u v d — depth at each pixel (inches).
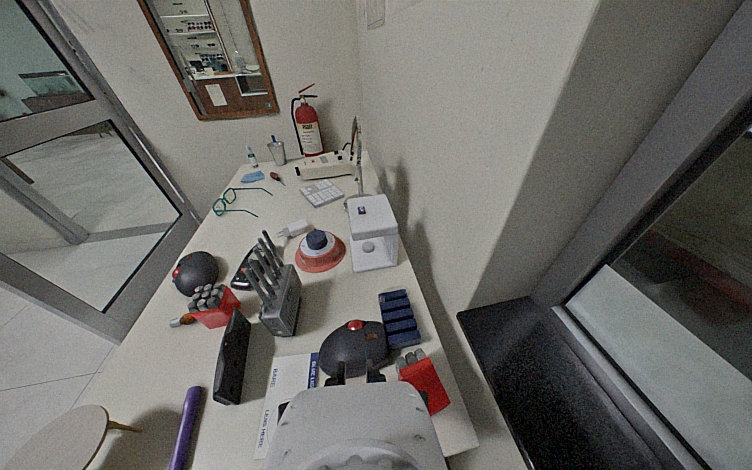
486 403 15.75
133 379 14.10
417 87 19.98
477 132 12.31
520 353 14.46
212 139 58.44
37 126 35.53
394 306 16.62
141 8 40.69
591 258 12.55
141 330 16.69
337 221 26.61
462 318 16.51
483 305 17.38
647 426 10.79
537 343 14.90
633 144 9.66
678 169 8.71
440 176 18.12
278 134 61.16
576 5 6.42
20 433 33.56
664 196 9.65
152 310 18.01
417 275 30.10
